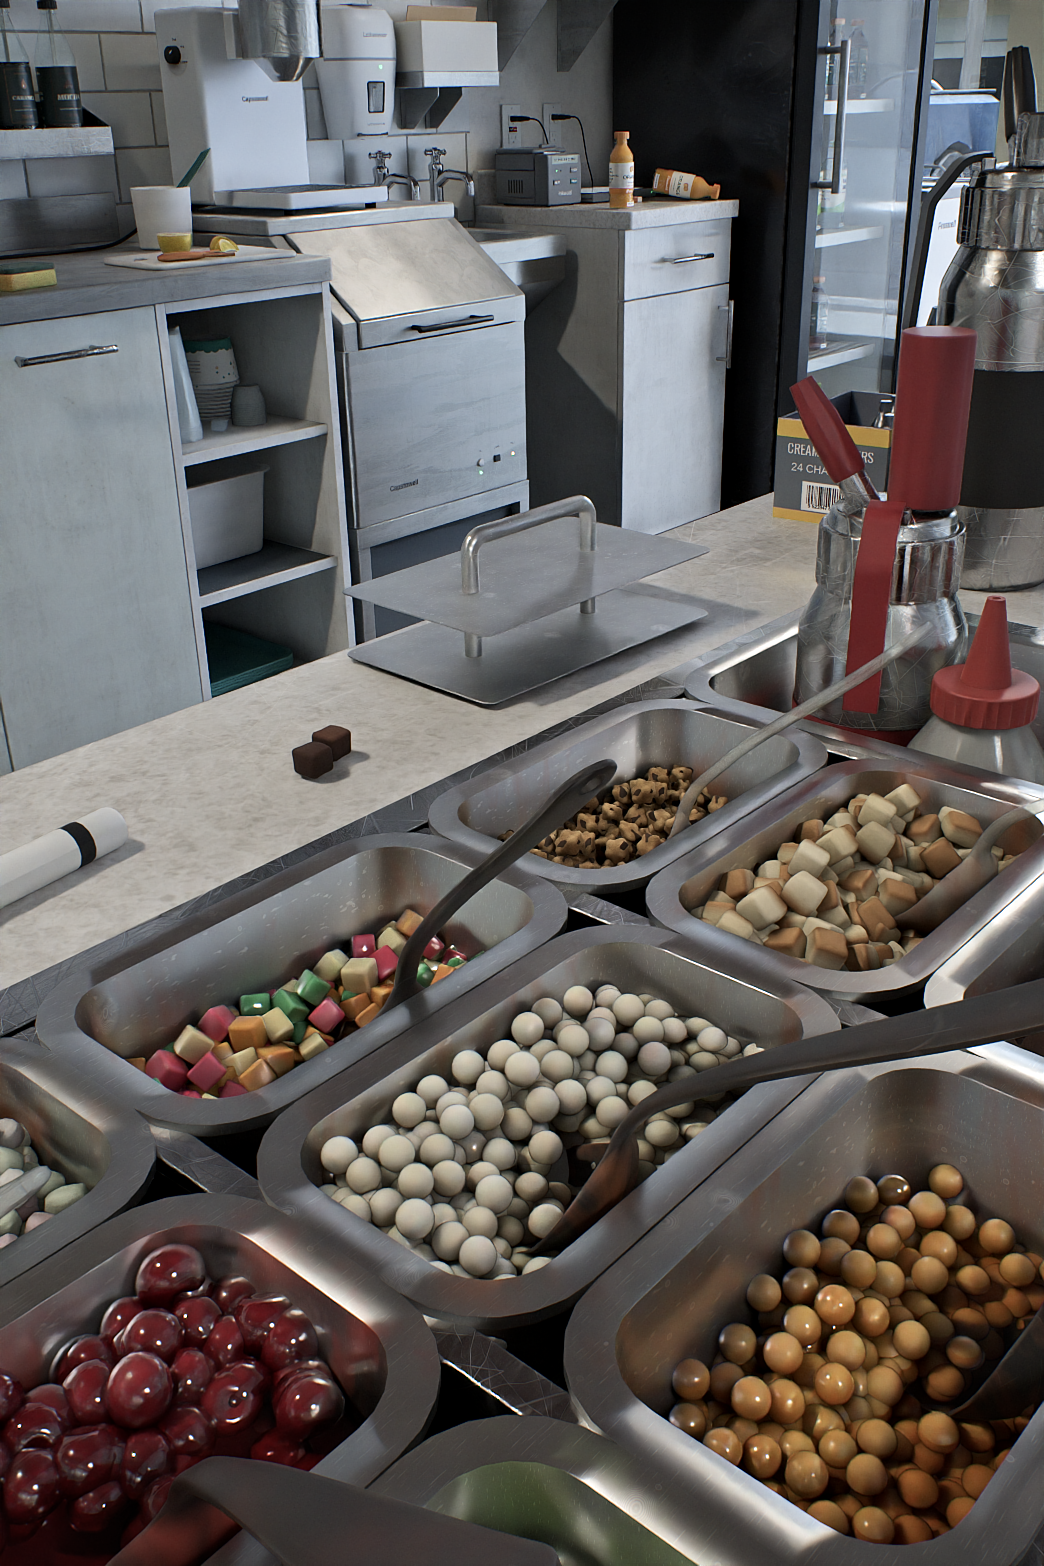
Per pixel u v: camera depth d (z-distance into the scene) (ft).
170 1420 1.081
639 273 11.234
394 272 9.019
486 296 9.328
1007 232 2.473
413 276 9.087
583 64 12.397
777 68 11.522
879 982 1.512
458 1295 1.129
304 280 8.118
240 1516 0.765
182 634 8.208
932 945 1.575
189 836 1.882
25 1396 1.094
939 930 1.603
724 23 11.693
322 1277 1.149
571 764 2.085
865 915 1.744
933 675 2.246
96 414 7.418
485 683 2.312
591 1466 0.986
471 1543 0.630
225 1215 1.216
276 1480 0.787
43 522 7.356
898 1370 1.226
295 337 8.582
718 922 1.670
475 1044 1.476
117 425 7.527
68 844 1.772
